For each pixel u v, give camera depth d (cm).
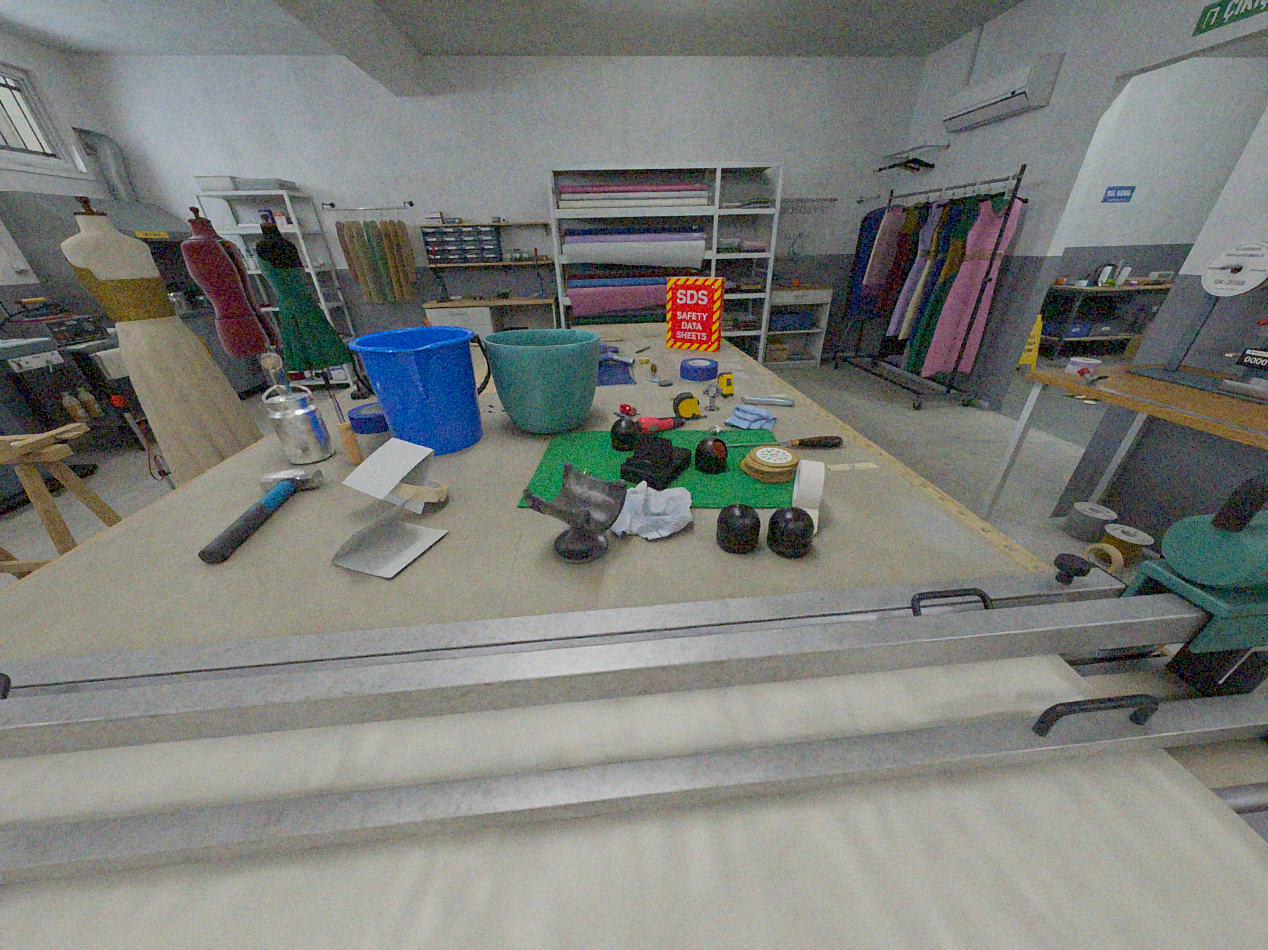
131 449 338.4
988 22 343.5
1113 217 491.0
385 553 70.3
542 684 35.9
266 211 409.5
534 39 352.2
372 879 33.8
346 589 63.2
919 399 366.8
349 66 374.7
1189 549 40.4
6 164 315.3
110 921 32.0
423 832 35.5
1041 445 304.3
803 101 415.0
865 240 422.5
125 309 194.7
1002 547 67.9
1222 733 40.0
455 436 103.8
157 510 84.3
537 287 471.5
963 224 325.2
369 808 35.6
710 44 369.7
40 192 333.8
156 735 34.6
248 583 64.9
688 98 406.0
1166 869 33.4
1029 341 455.6
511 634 50.8
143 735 34.5
